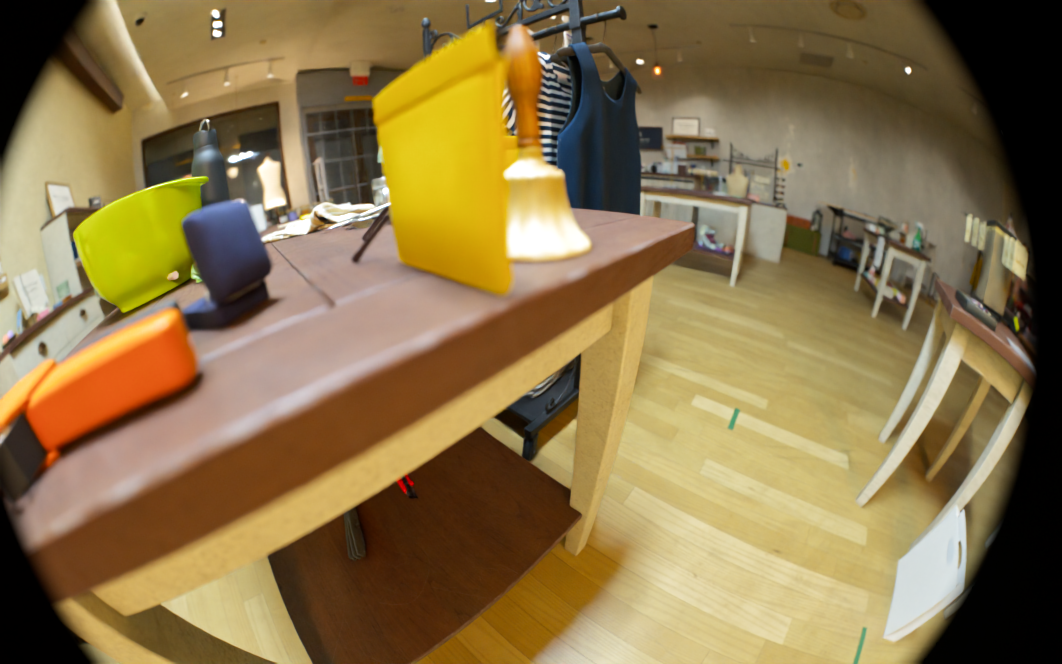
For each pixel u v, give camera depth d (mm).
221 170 381
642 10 2384
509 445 1055
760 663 273
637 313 351
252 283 145
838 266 2988
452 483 660
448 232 144
